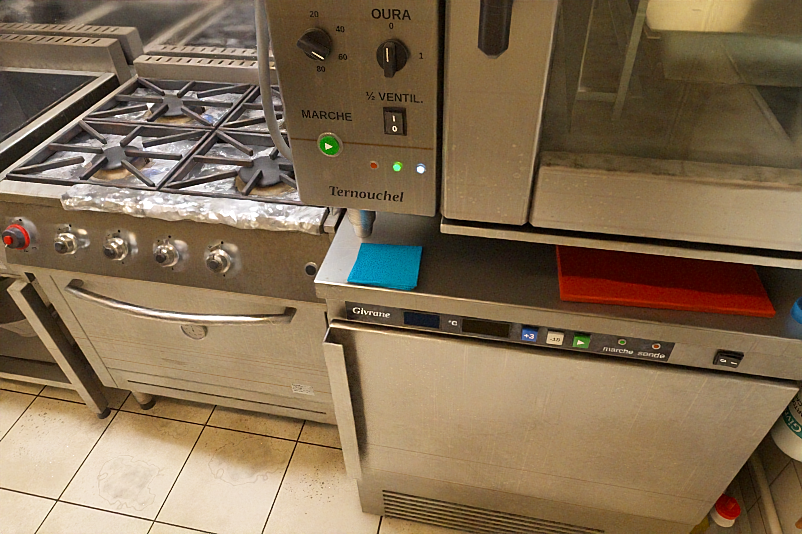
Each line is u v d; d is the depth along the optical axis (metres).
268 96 0.740
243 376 1.450
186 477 1.579
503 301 0.837
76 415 1.747
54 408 1.770
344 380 0.992
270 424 1.702
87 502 1.532
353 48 0.620
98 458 1.632
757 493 1.321
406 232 0.971
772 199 0.626
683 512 1.118
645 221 0.677
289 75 0.658
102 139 1.307
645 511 1.145
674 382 0.876
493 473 1.167
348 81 0.648
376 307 0.919
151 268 1.180
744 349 0.793
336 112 0.677
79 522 1.490
